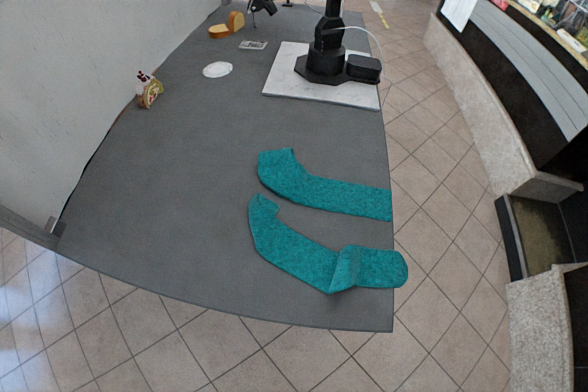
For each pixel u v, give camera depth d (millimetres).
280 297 413
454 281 1128
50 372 718
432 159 1569
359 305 408
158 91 681
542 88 967
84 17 397
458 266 1172
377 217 497
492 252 1212
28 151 347
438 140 1674
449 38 1992
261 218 450
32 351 747
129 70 639
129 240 448
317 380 887
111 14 482
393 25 2864
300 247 455
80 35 411
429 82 2105
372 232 485
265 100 681
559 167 981
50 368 730
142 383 807
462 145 1670
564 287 687
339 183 533
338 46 692
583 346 476
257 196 482
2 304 831
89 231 449
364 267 438
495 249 1222
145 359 873
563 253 1047
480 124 1619
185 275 422
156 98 684
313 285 422
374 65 704
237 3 1160
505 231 1247
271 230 451
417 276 1148
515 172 1221
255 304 404
